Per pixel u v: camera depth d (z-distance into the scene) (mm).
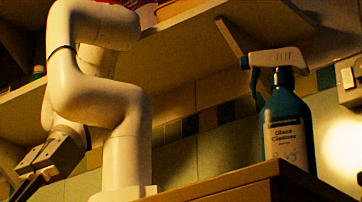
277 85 1067
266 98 1530
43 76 1866
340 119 1430
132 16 1416
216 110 1636
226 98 1628
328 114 1451
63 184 1867
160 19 1571
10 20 2085
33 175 1475
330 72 1481
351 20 1491
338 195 933
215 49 1579
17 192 1446
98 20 1383
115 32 1397
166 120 1718
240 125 1579
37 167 1461
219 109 1630
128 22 1406
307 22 1496
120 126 1249
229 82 1638
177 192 919
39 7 2033
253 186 841
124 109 1260
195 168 1616
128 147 1229
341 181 1384
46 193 1897
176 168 1650
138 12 1734
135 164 1220
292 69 1085
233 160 1559
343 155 1400
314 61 1515
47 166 1442
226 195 860
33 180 1433
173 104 1722
